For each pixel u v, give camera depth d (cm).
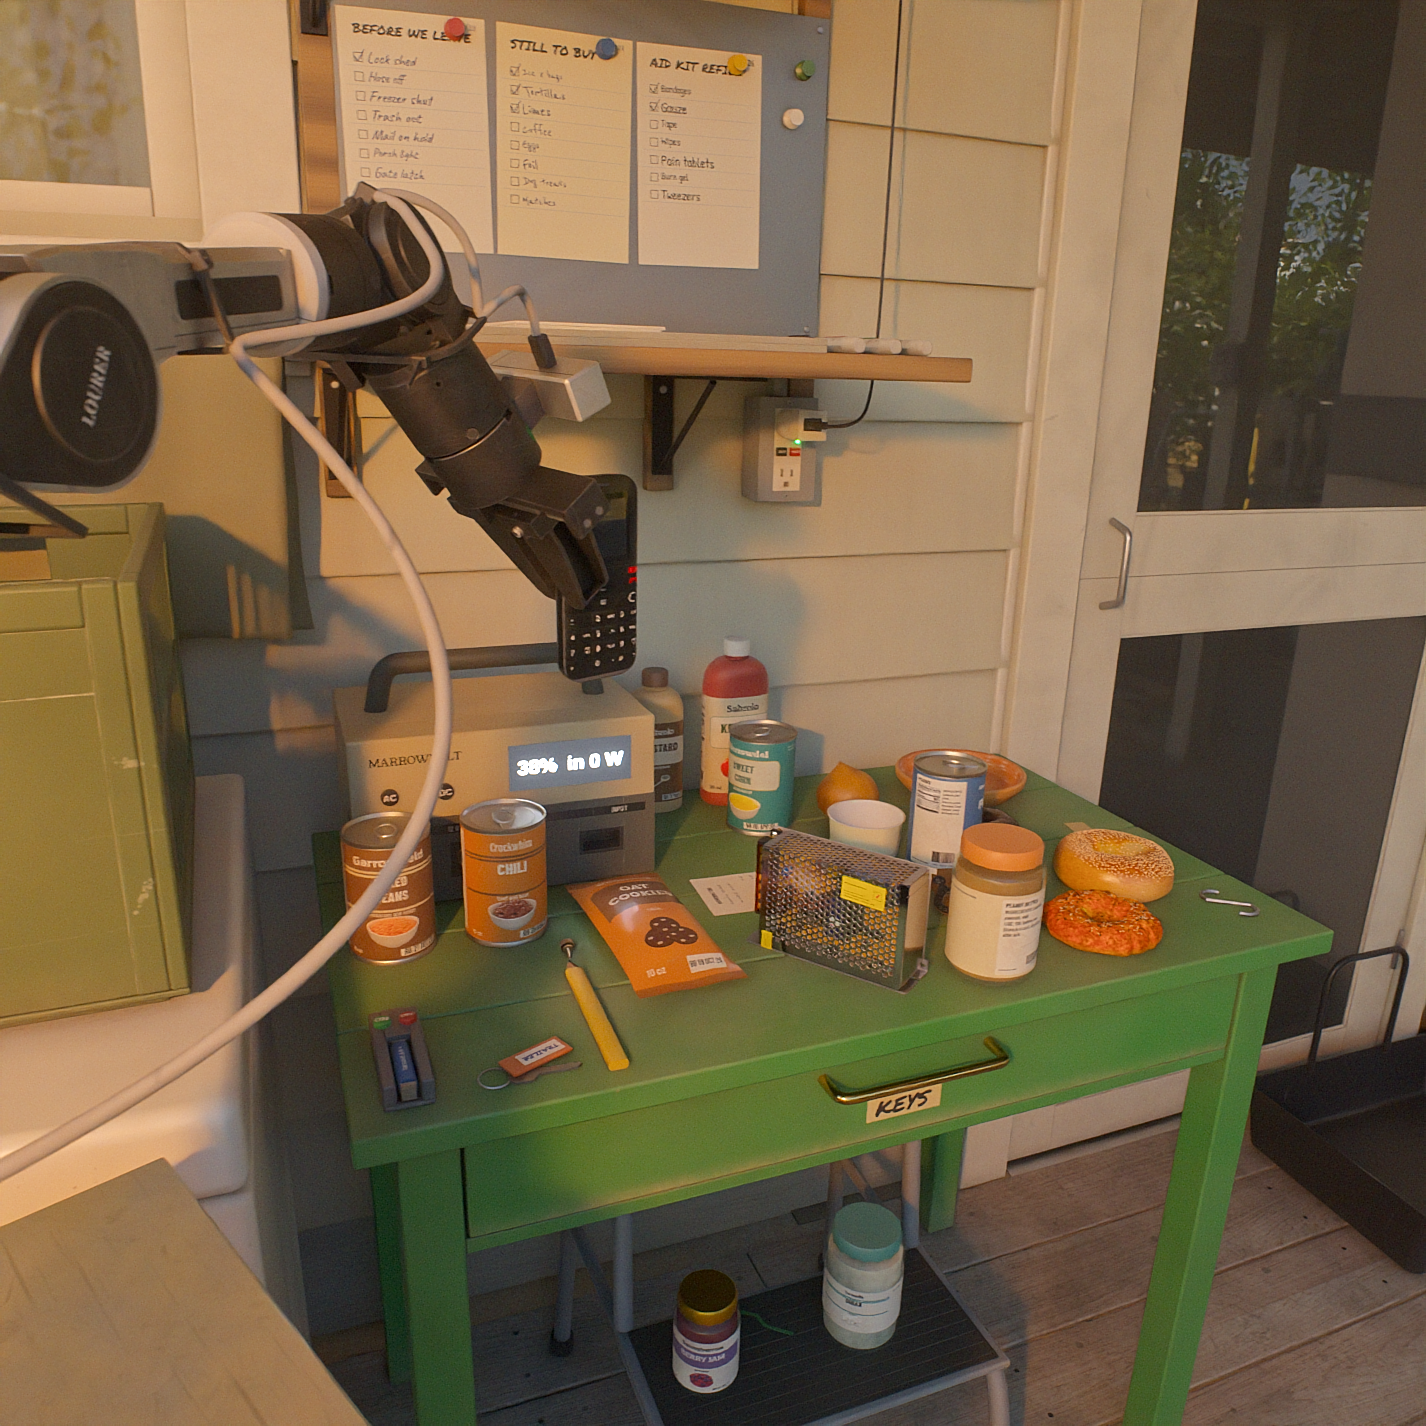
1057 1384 142.0
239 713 118.6
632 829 111.5
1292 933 104.3
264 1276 65.0
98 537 94.2
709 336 93.7
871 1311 114.7
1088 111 132.8
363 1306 148.5
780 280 125.4
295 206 106.5
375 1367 142.2
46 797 62.5
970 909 92.9
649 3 112.1
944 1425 136.1
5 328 28.9
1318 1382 142.3
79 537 32.0
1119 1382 142.3
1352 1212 166.9
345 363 56.3
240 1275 48.1
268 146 104.3
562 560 63.7
